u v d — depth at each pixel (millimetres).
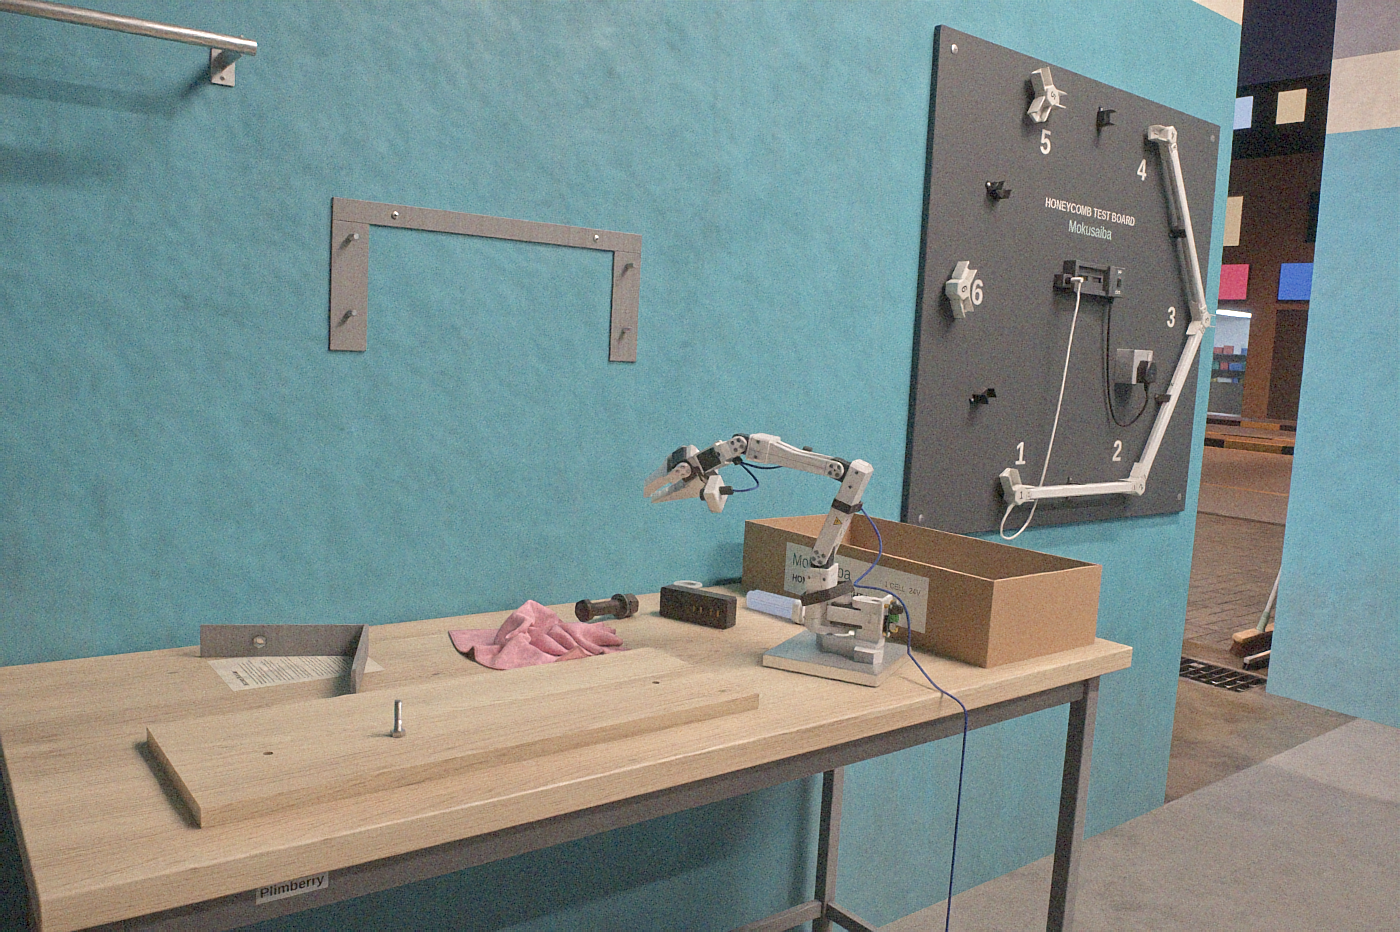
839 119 1908
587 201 1617
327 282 1396
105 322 1242
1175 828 2814
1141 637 2770
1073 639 1545
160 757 965
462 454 1543
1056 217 2301
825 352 1955
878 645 1381
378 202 1420
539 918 1722
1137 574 2719
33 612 1231
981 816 2432
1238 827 2833
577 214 1610
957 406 2173
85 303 1226
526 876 1697
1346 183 3800
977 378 2201
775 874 2044
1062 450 2417
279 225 1350
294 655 1316
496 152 1518
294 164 1351
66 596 1251
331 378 1415
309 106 1353
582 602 1531
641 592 1768
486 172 1512
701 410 1798
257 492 1374
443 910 1613
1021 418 2309
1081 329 2407
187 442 1314
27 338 1195
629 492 1729
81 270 1220
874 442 2063
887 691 1307
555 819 1029
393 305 1454
